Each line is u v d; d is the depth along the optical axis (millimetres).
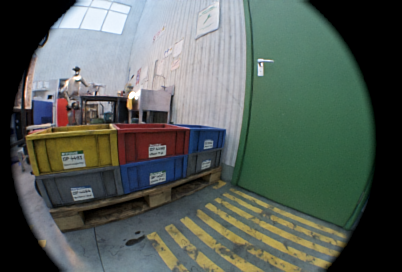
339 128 377
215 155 963
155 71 1990
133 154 513
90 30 2359
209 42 1019
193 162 801
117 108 1894
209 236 474
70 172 315
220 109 1040
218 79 1022
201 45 1105
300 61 487
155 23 2069
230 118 980
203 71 1144
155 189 606
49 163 252
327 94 407
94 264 214
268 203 716
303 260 239
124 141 464
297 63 507
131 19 3233
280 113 670
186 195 792
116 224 451
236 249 393
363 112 229
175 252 375
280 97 652
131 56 3715
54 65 1952
